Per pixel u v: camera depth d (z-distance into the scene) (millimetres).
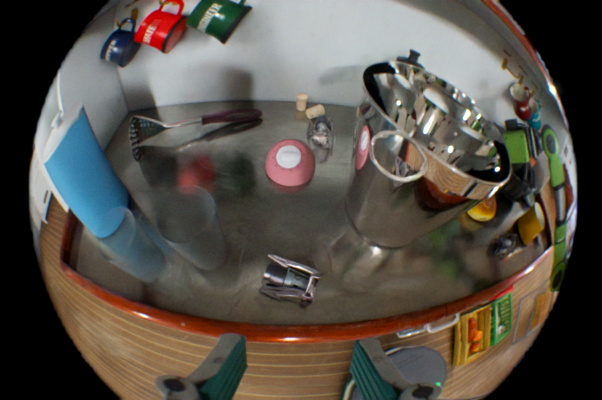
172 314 222
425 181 180
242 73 456
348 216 368
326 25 367
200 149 417
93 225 250
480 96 460
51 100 115
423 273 321
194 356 851
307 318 275
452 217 218
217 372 65
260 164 409
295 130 468
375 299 295
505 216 406
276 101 522
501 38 258
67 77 142
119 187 300
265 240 332
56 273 730
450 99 279
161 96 471
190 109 487
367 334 237
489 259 338
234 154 417
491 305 968
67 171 160
